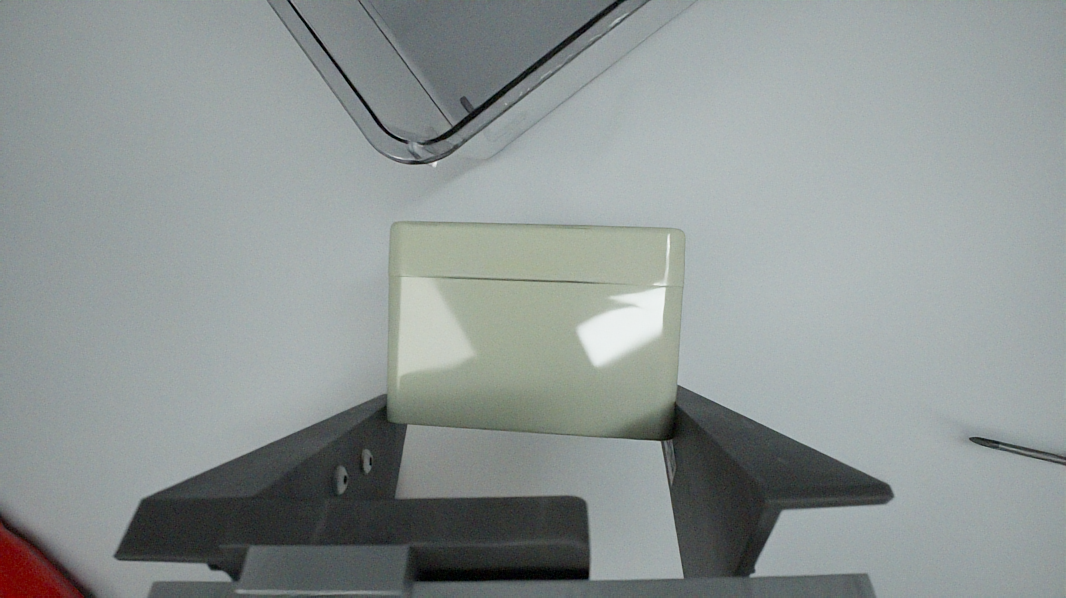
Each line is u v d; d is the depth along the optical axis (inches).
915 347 10.16
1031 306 9.92
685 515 5.82
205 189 11.74
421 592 3.25
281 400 11.56
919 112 10.13
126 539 3.56
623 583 3.21
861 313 10.27
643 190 10.71
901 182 10.17
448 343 6.36
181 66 11.79
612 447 10.80
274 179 11.56
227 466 4.44
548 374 6.24
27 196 12.24
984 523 10.03
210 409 11.75
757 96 10.46
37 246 12.22
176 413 11.84
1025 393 9.94
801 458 4.07
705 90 10.57
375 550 3.23
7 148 12.30
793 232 10.40
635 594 3.16
